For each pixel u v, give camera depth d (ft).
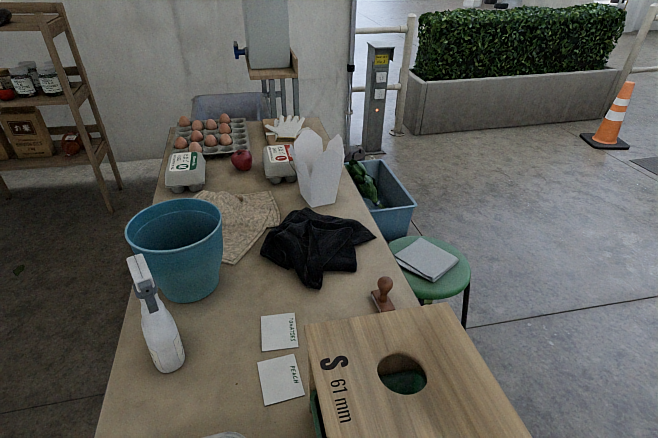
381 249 3.265
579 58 10.929
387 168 6.018
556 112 11.343
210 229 2.921
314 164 3.403
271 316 2.674
